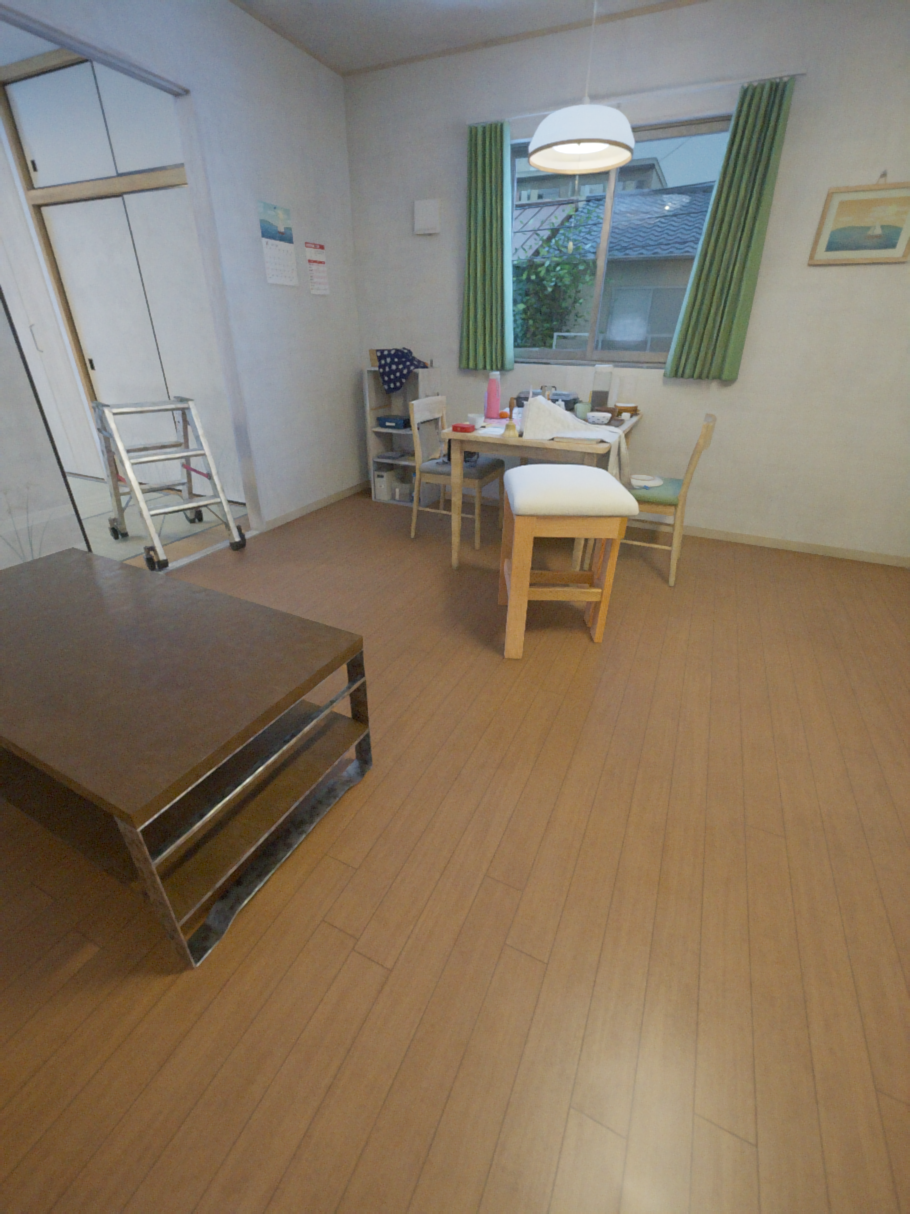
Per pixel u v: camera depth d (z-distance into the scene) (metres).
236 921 1.080
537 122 2.656
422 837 1.265
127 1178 0.752
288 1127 0.802
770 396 2.725
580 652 2.006
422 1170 0.763
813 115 2.238
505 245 2.868
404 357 3.247
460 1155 0.778
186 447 2.917
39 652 1.172
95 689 1.055
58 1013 0.932
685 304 2.648
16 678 1.085
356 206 3.217
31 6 1.694
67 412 4.001
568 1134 0.799
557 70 2.536
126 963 1.006
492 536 3.132
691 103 2.384
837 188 2.287
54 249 3.383
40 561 1.624
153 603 1.386
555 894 1.141
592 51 2.453
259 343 2.820
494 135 2.647
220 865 1.017
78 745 0.913
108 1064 0.868
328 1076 0.858
